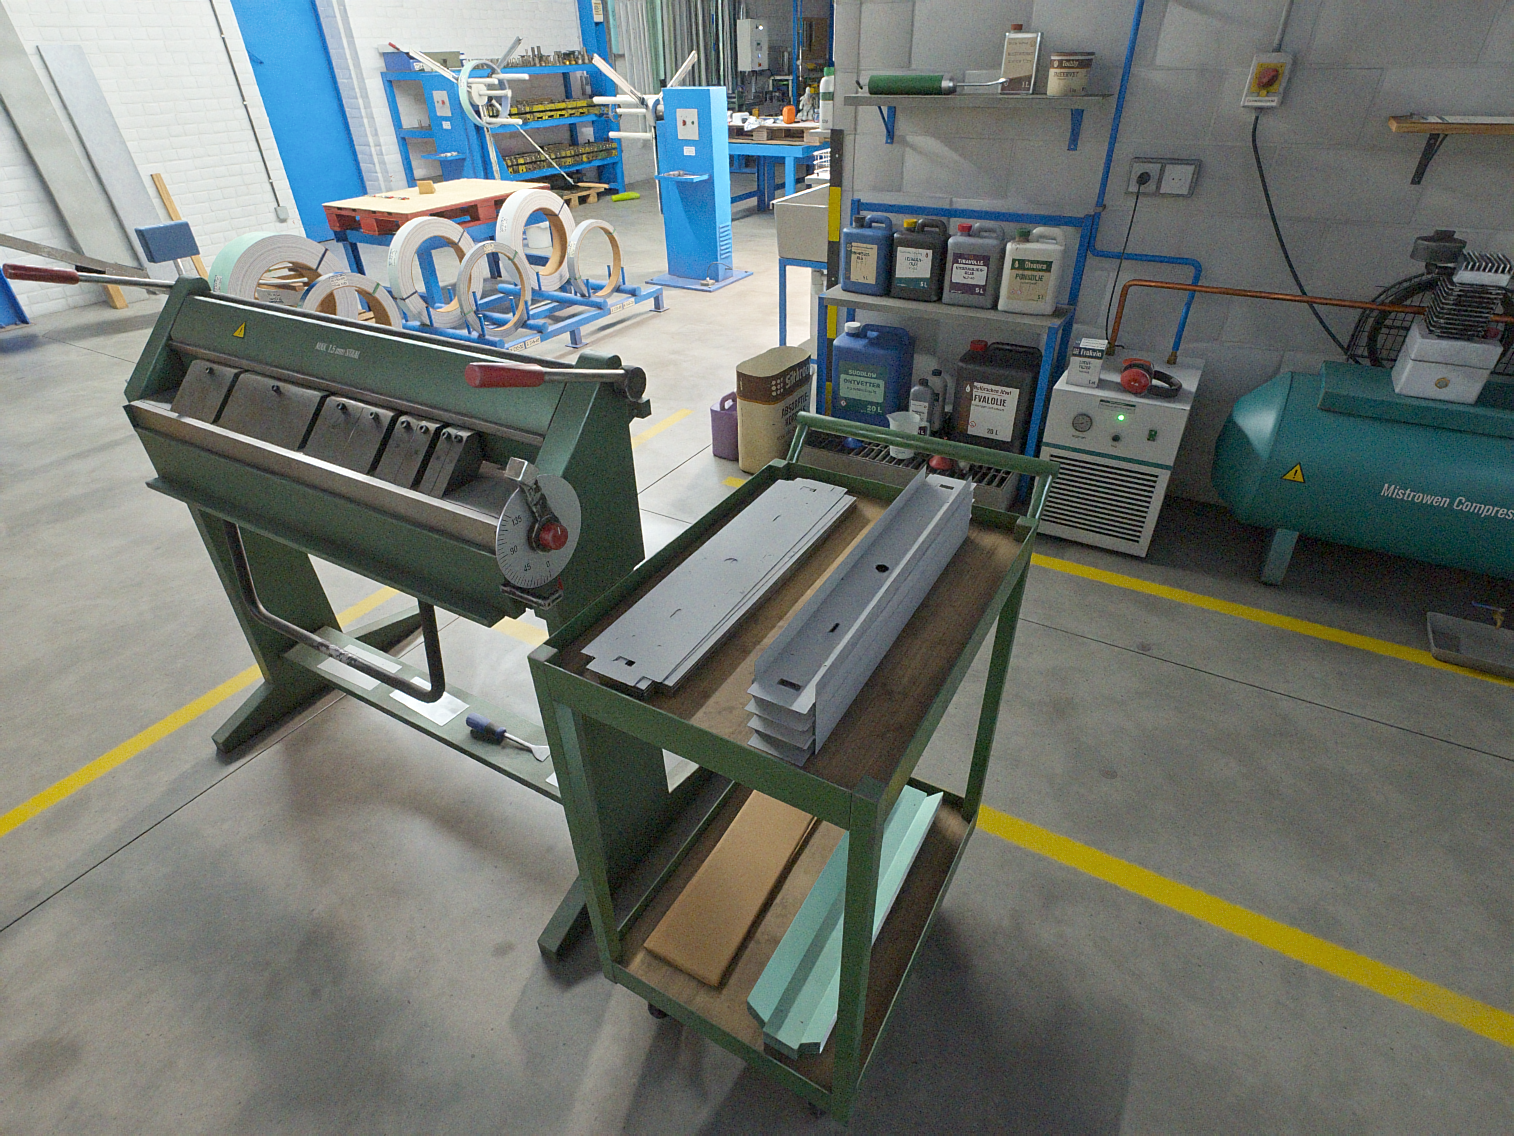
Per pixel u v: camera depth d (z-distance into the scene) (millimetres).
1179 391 2450
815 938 1332
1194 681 2179
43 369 4590
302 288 4324
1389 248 2374
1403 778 1883
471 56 7896
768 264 6384
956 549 1179
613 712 918
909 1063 1382
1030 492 3102
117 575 2742
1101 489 2622
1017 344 2848
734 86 11600
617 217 8281
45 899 1689
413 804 1881
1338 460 2257
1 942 1608
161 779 1962
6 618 2544
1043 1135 1287
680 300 5540
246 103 6285
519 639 2397
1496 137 2148
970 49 2663
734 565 1125
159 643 2418
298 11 6814
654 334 4900
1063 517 2739
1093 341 2520
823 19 13278
